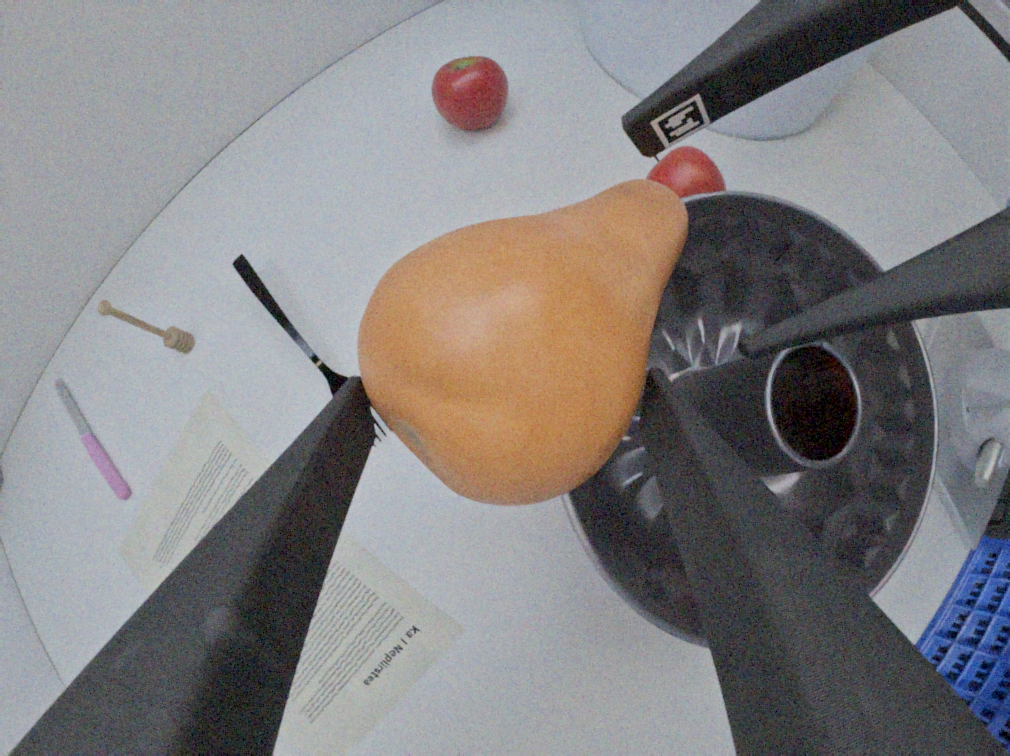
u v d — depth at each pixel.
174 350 0.333
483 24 0.393
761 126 0.318
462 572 0.285
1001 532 0.874
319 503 0.074
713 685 0.254
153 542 0.297
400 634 0.277
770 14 0.064
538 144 0.350
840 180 0.332
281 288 0.336
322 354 0.322
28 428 0.331
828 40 0.064
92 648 0.275
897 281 0.056
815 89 0.258
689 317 0.299
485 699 0.264
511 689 0.265
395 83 0.378
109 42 0.188
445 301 0.071
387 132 0.363
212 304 0.339
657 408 0.092
